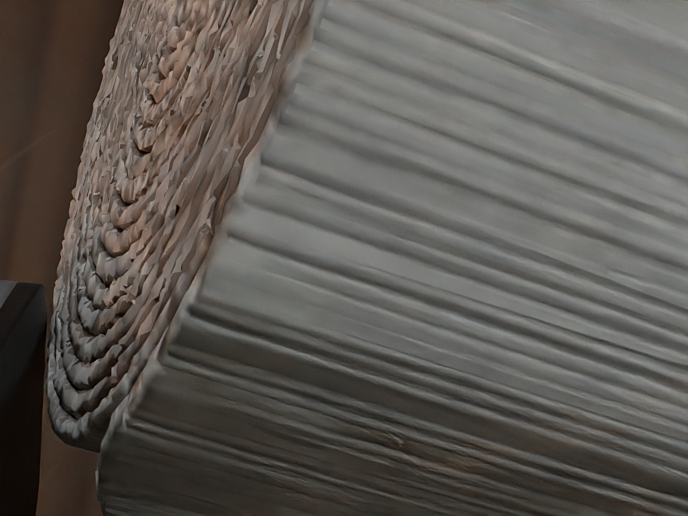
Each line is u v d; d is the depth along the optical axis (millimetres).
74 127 153
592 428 88
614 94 78
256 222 79
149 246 96
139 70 121
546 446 89
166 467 94
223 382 86
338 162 78
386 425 88
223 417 88
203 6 103
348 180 78
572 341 84
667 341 85
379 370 85
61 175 155
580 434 89
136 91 120
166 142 102
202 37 100
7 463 115
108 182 121
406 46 76
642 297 83
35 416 125
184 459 93
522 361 85
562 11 76
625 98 78
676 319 84
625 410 88
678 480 92
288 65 76
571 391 87
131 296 97
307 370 85
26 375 119
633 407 88
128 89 124
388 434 89
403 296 82
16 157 153
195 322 83
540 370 86
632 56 78
